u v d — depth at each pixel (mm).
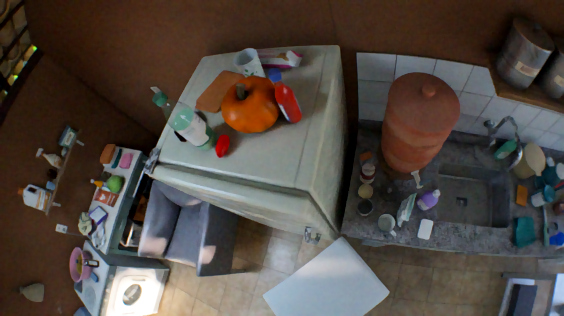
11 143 995
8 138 965
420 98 569
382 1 518
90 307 1317
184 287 2026
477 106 711
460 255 1356
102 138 1861
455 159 938
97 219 1516
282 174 547
